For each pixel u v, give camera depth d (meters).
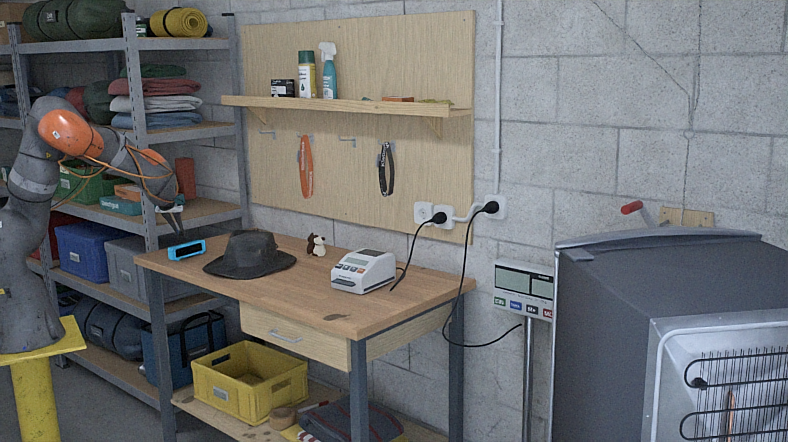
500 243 2.352
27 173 2.125
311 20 2.743
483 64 2.262
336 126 2.736
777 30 1.695
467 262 2.460
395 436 2.516
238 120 3.118
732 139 1.809
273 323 2.279
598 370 1.453
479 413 2.557
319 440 2.530
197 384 2.920
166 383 2.925
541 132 2.170
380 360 2.854
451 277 2.459
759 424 1.316
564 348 1.636
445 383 2.640
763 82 1.737
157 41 2.776
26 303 2.241
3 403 3.402
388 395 2.863
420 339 2.683
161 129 2.919
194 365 2.892
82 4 2.948
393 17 2.445
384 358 2.836
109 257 3.263
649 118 1.941
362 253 2.394
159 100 2.941
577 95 2.068
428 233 2.528
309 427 2.577
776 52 1.705
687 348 1.255
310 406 2.837
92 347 3.695
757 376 1.290
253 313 2.343
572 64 2.060
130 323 3.401
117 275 3.233
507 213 2.308
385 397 2.877
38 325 2.265
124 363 3.493
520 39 2.157
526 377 2.301
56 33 3.164
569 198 2.150
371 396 2.933
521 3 2.132
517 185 2.264
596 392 1.469
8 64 4.404
